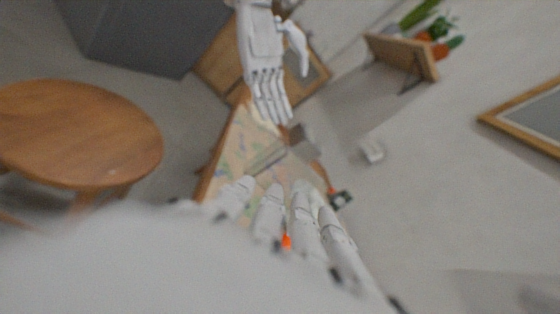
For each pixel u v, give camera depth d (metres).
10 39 0.773
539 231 0.442
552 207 0.450
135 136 0.486
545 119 0.548
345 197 0.667
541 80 0.621
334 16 1.805
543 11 0.761
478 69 0.799
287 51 1.603
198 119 1.456
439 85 0.885
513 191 0.510
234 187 0.093
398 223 0.651
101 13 0.860
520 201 0.491
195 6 1.062
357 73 1.488
